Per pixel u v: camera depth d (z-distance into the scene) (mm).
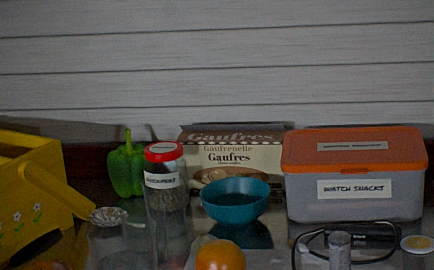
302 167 1346
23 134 1444
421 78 1493
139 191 1526
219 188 1462
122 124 1616
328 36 1490
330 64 1512
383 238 1320
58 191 1394
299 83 1531
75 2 1538
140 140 1623
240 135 1525
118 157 1502
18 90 1623
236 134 1531
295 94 1540
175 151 1444
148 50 1552
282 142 1487
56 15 1553
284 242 1343
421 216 1392
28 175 1331
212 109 1576
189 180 1545
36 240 1416
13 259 1358
